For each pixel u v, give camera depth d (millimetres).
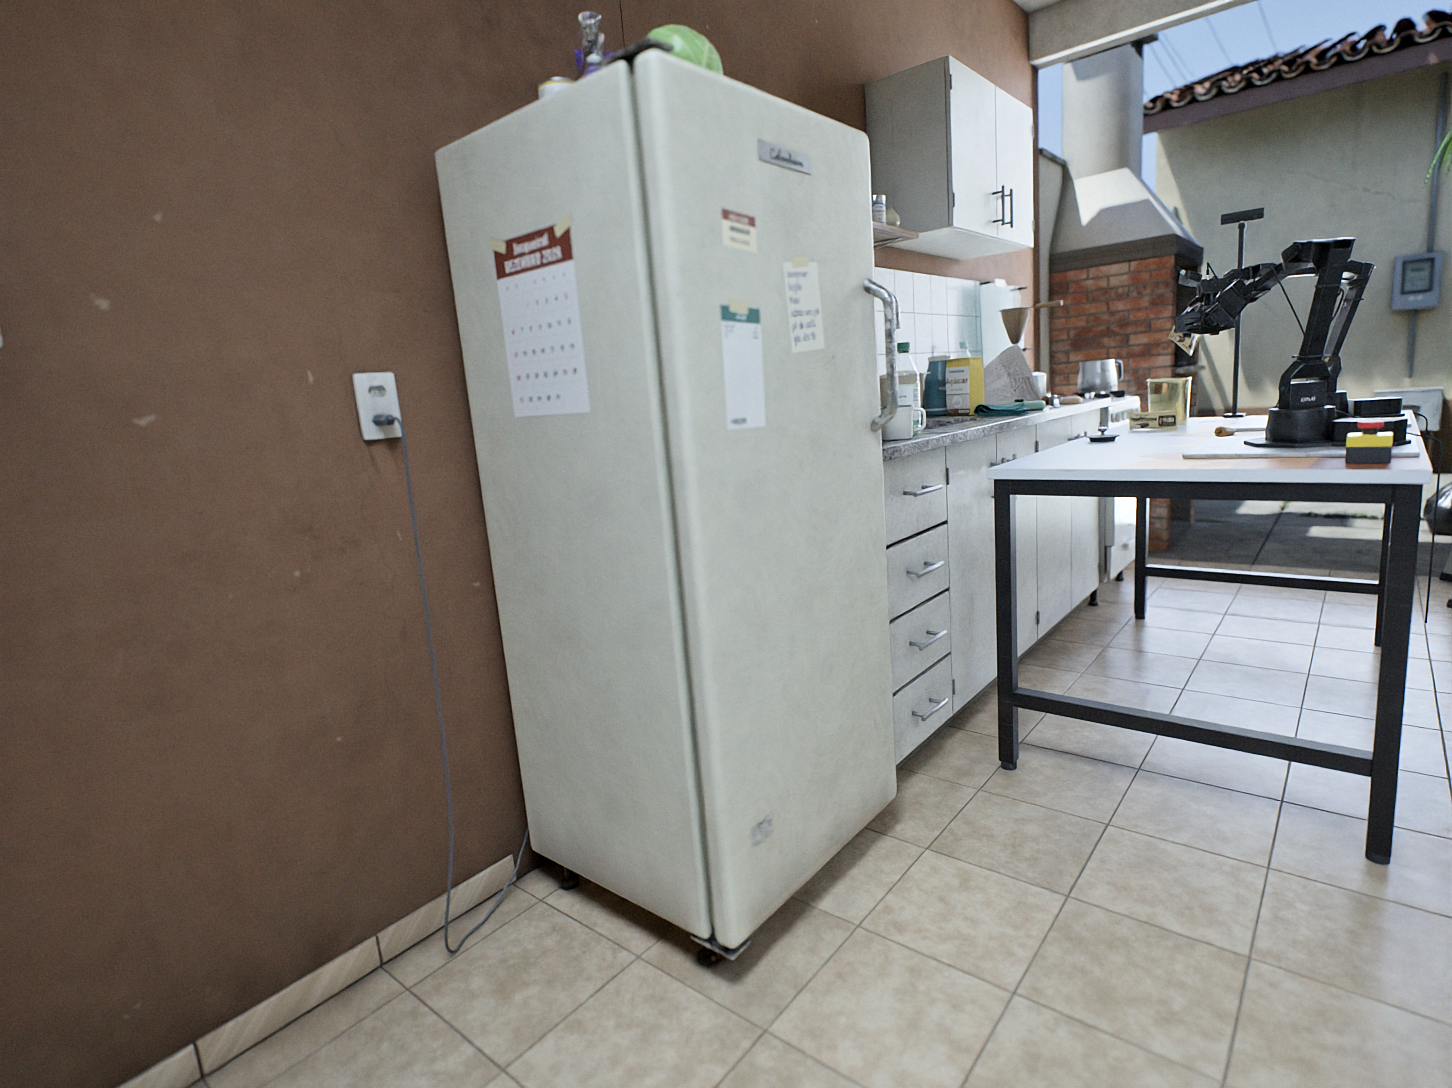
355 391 1374
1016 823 1770
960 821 1796
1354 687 2325
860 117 2634
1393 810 1501
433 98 1462
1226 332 6443
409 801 1503
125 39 1103
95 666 1117
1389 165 5628
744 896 1314
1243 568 3687
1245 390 6437
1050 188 4152
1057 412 2557
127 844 1158
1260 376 6354
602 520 1301
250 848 1289
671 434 1163
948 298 3231
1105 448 2107
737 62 2128
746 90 1202
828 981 1348
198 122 1176
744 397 1238
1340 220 5855
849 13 2546
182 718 1203
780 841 1389
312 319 1318
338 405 1359
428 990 1402
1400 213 5639
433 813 1544
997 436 2257
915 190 2596
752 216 1228
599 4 1751
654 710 1310
